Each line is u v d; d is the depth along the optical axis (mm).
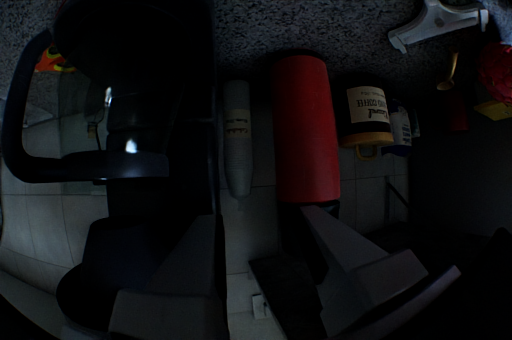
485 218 252
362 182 490
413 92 315
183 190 233
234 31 182
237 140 305
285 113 229
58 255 256
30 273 196
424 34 126
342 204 468
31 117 185
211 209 240
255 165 408
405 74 250
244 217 399
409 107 411
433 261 238
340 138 322
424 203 495
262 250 408
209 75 220
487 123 238
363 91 272
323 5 137
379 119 268
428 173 479
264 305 381
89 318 59
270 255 412
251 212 403
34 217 233
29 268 198
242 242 396
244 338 394
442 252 253
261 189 411
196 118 238
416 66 215
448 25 92
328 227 52
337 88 313
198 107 238
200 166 238
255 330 404
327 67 270
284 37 199
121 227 111
